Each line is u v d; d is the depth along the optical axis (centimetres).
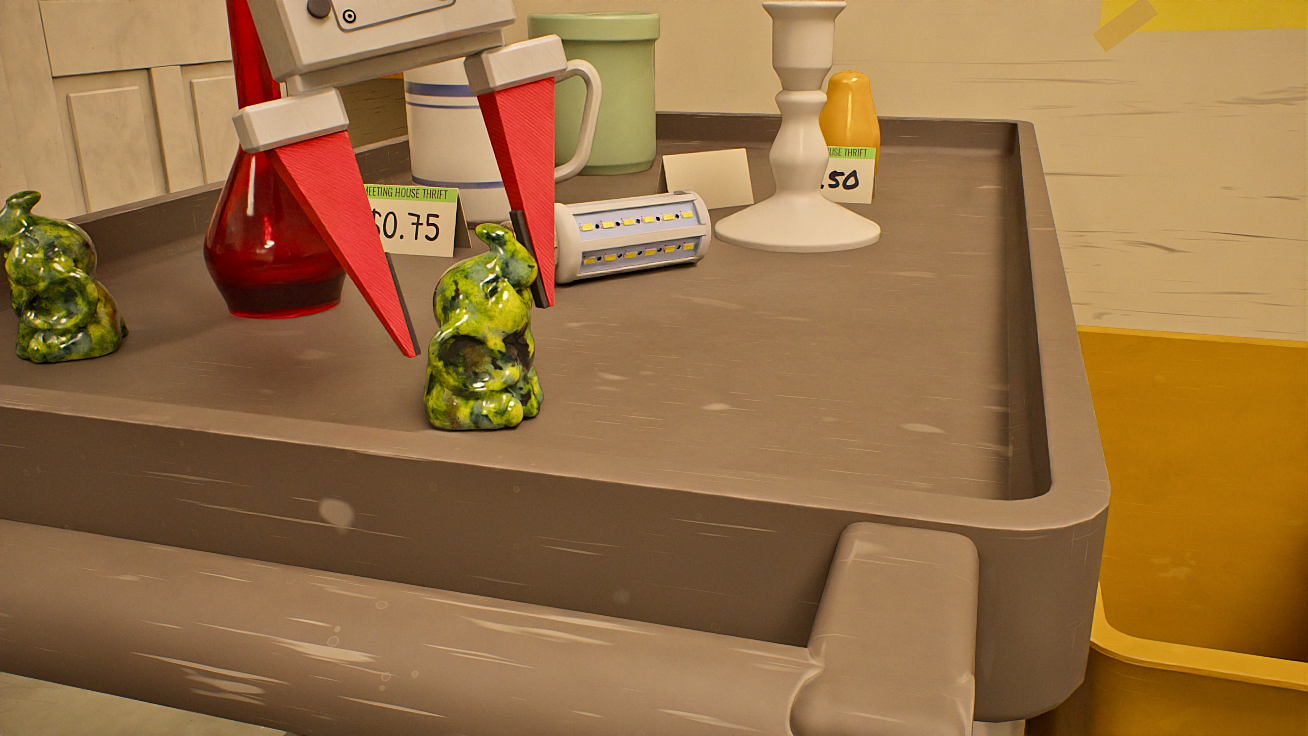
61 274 38.8
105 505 28.3
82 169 218.0
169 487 27.4
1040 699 22.8
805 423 33.8
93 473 28.0
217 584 20.0
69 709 161.2
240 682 19.1
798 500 22.5
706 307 46.2
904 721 16.0
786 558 22.9
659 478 23.5
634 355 40.2
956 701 16.5
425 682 18.1
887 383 37.1
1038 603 21.9
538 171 33.4
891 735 16.0
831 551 22.6
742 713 16.8
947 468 30.5
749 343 41.4
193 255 56.2
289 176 29.9
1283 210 85.8
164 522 27.9
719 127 93.1
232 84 258.4
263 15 29.6
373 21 29.3
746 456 31.4
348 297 48.2
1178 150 86.6
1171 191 87.7
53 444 28.1
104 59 220.1
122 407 27.8
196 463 26.9
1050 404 27.5
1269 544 89.7
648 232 50.0
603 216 49.4
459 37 31.2
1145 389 89.1
